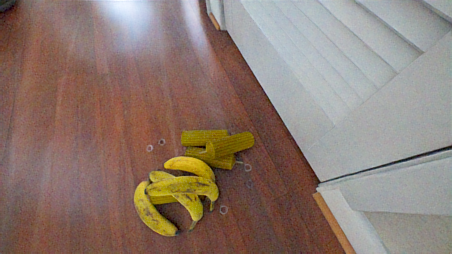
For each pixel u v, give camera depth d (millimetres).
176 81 661
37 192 514
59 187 517
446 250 215
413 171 204
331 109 338
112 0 925
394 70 202
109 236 454
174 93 638
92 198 497
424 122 189
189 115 594
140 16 850
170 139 560
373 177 265
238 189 483
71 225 471
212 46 730
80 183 518
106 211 480
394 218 272
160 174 427
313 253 412
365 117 258
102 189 506
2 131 614
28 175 539
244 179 493
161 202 450
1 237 469
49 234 465
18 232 471
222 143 442
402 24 181
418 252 254
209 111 596
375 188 269
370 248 337
